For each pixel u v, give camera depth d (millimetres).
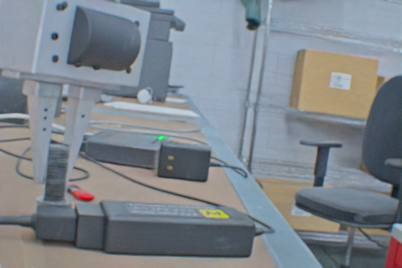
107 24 414
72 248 406
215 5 3569
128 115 1602
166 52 2425
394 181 2540
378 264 3442
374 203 2332
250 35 3604
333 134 3711
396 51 3673
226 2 3571
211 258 427
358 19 3633
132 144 783
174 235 416
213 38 3593
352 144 3727
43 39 384
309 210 2386
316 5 3606
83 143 790
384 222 2239
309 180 3737
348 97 3292
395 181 2534
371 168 2657
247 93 3576
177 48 3587
